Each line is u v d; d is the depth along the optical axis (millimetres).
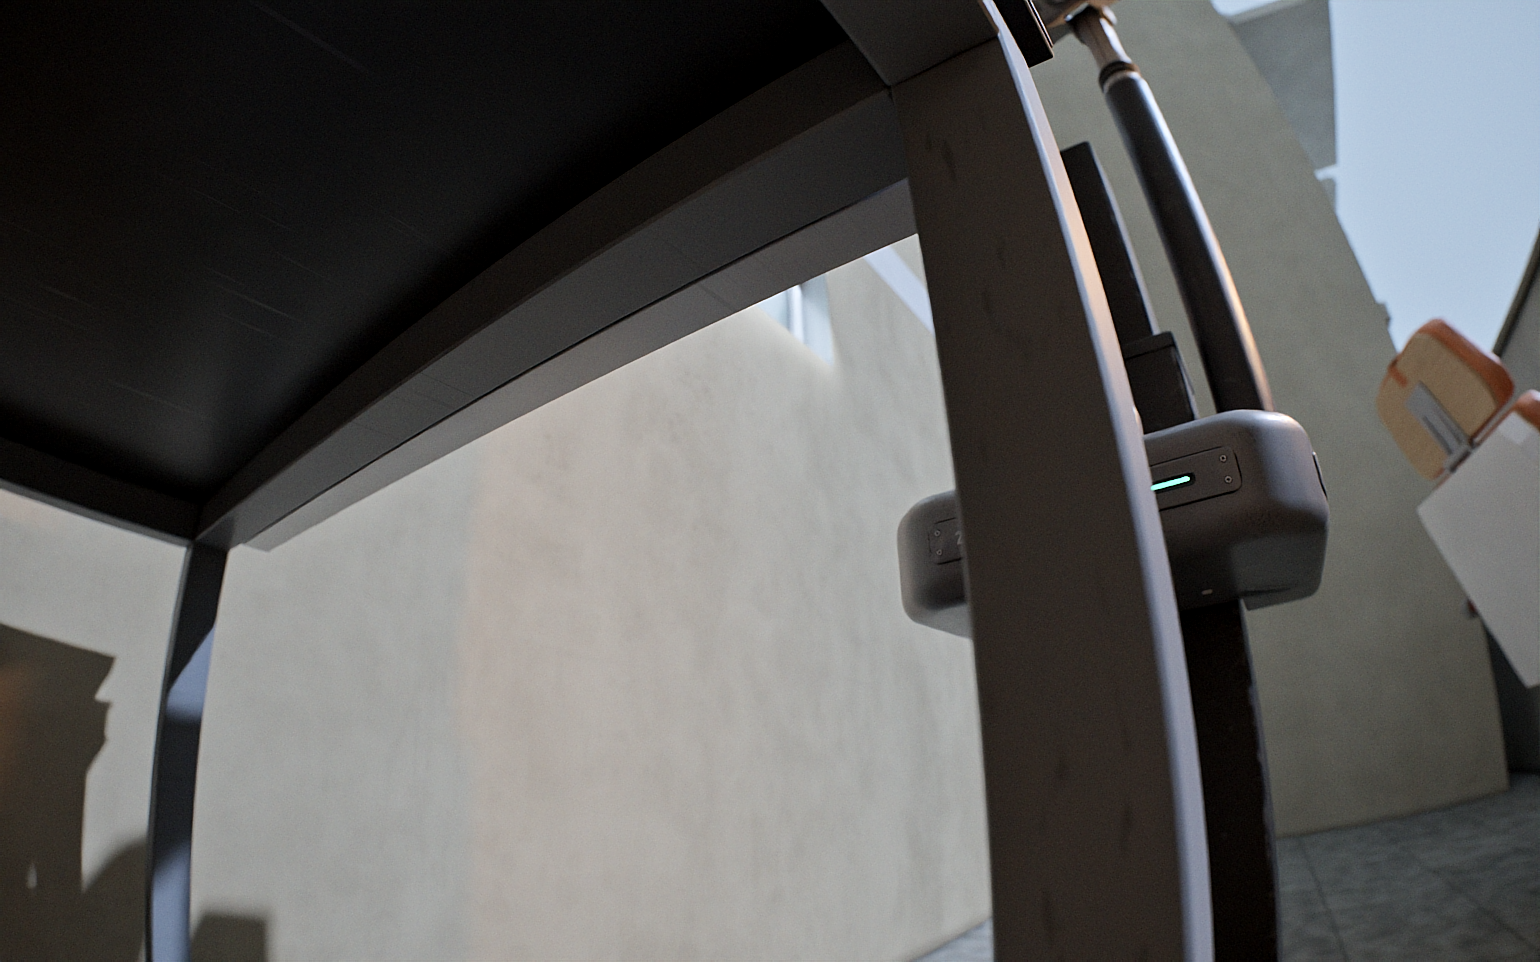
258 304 362
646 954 1210
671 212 271
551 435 1363
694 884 1361
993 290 176
